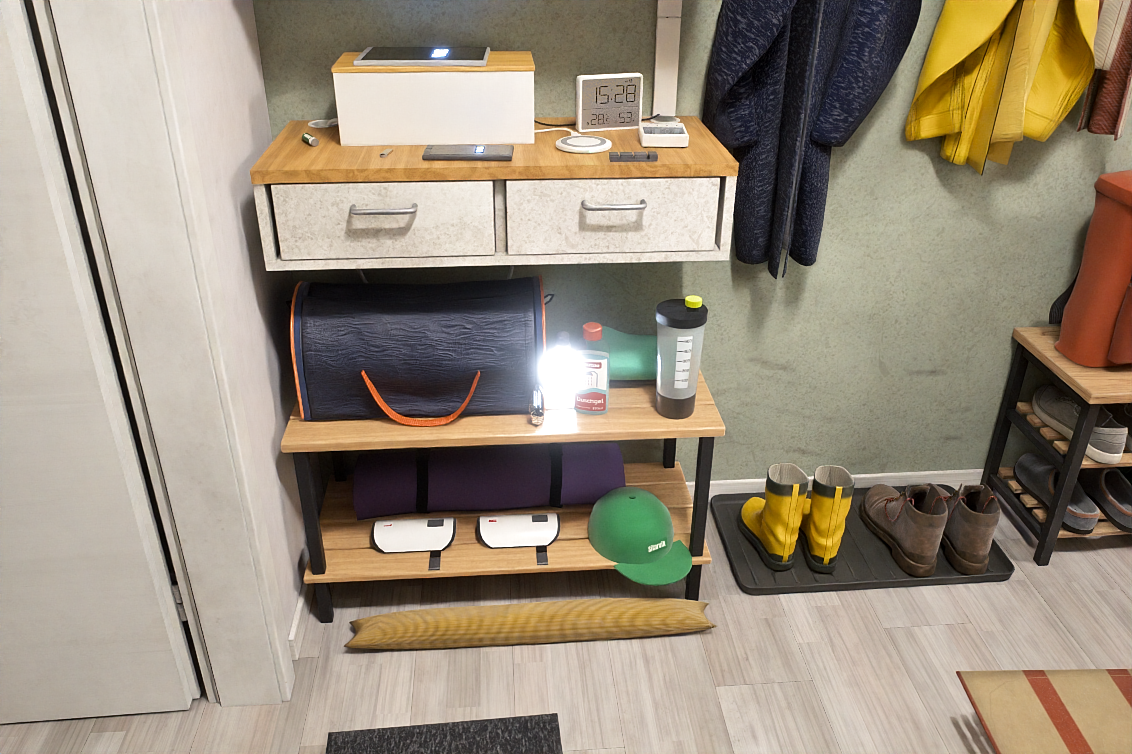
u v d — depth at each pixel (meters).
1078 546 2.138
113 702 1.654
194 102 1.320
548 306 2.003
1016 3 1.673
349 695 1.727
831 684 1.763
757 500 2.190
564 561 1.879
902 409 2.214
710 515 2.233
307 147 1.590
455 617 1.818
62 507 1.447
